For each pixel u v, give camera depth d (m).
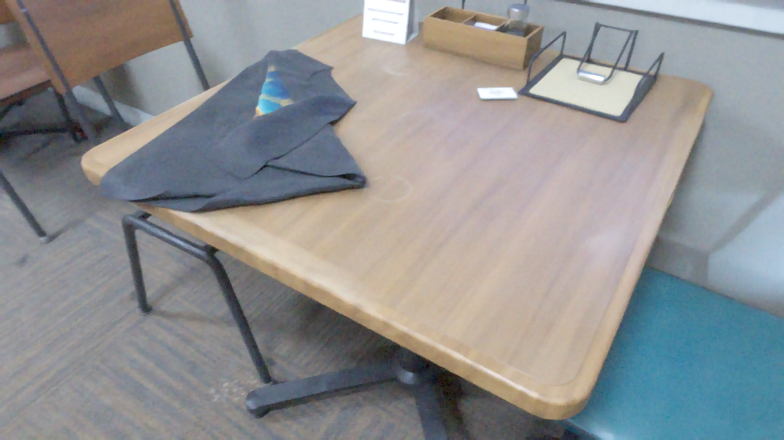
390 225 0.653
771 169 1.020
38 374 1.371
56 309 1.539
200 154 0.777
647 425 0.749
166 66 1.961
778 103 0.954
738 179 1.063
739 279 1.179
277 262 0.608
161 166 0.754
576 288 0.570
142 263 1.680
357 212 0.673
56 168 2.096
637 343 0.847
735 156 1.043
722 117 1.017
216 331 1.471
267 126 0.796
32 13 1.052
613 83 0.925
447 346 0.515
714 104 1.012
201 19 1.705
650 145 0.786
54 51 1.095
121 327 1.485
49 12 1.082
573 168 0.742
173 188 0.687
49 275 1.644
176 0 1.296
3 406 1.302
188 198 0.696
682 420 0.749
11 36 2.545
